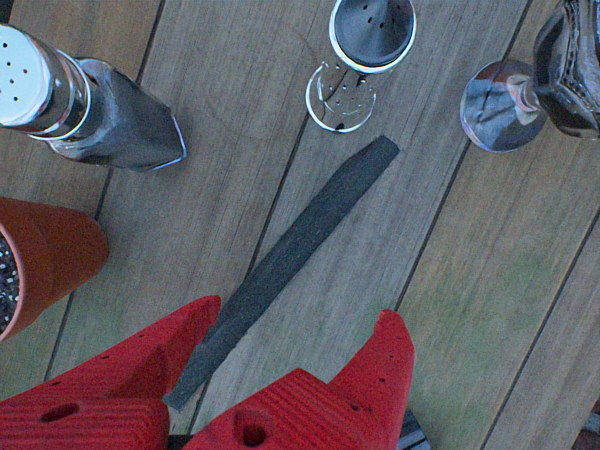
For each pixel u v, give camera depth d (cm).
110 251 19.5
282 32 18.2
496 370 21.5
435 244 20.2
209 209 19.3
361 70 11.0
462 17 18.4
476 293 20.7
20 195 18.8
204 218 19.4
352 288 20.3
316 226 10.9
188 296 20.0
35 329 19.9
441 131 19.2
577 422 22.2
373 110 18.9
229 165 19.0
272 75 18.5
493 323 21.0
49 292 13.5
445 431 21.9
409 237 20.0
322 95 16.1
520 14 18.5
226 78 18.4
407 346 7.2
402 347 7.1
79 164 18.7
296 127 18.9
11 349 20.0
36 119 9.1
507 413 21.9
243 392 21.0
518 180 19.8
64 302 19.8
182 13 17.9
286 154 19.1
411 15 10.6
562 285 20.8
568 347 21.4
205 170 19.0
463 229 20.1
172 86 18.3
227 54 18.2
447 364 21.3
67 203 19.0
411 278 20.4
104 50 18.0
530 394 21.8
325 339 20.7
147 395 6.4
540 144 19.6
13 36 8.6
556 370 21.6
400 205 19.7
